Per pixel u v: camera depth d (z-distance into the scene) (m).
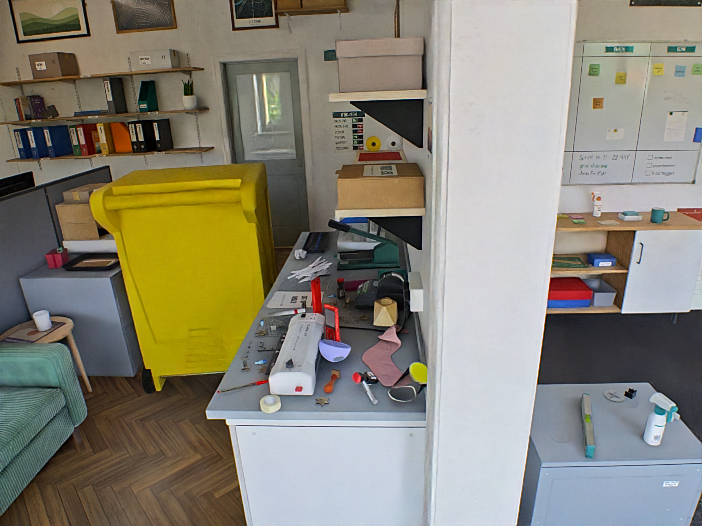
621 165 3.343
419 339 1.484
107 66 4.777
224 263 2.557
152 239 2.469
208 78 4.771
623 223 3.179
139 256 2.497
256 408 1.266
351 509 1.378
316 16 4.508
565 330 3.378
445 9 0.778
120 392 2.865
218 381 2.951
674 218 3.253
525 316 0.965
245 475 1.354
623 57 3.086
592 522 1.532
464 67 0.803
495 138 0.843
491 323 0.975
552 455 1.476
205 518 1.974
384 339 1.576
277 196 5.289
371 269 2.213
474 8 0.769
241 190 2.280
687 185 3.376
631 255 3.182
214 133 4.969
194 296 2.612
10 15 4.635
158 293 2.585
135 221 2.425
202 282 2.586
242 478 1.362
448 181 0.876
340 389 1.334
